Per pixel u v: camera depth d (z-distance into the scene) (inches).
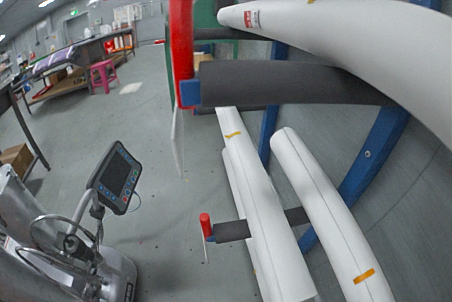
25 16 75.85
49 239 10.84
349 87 7.56
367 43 4.13
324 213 13.73
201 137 58.56
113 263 21.10
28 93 126.06
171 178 45.06
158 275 26.70
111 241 30.16
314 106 24.94
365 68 4.87
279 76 6.75
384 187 14.02
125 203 25.13
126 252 29.06
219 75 6.30
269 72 6.66
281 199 40.36
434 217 7.93
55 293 8.68
